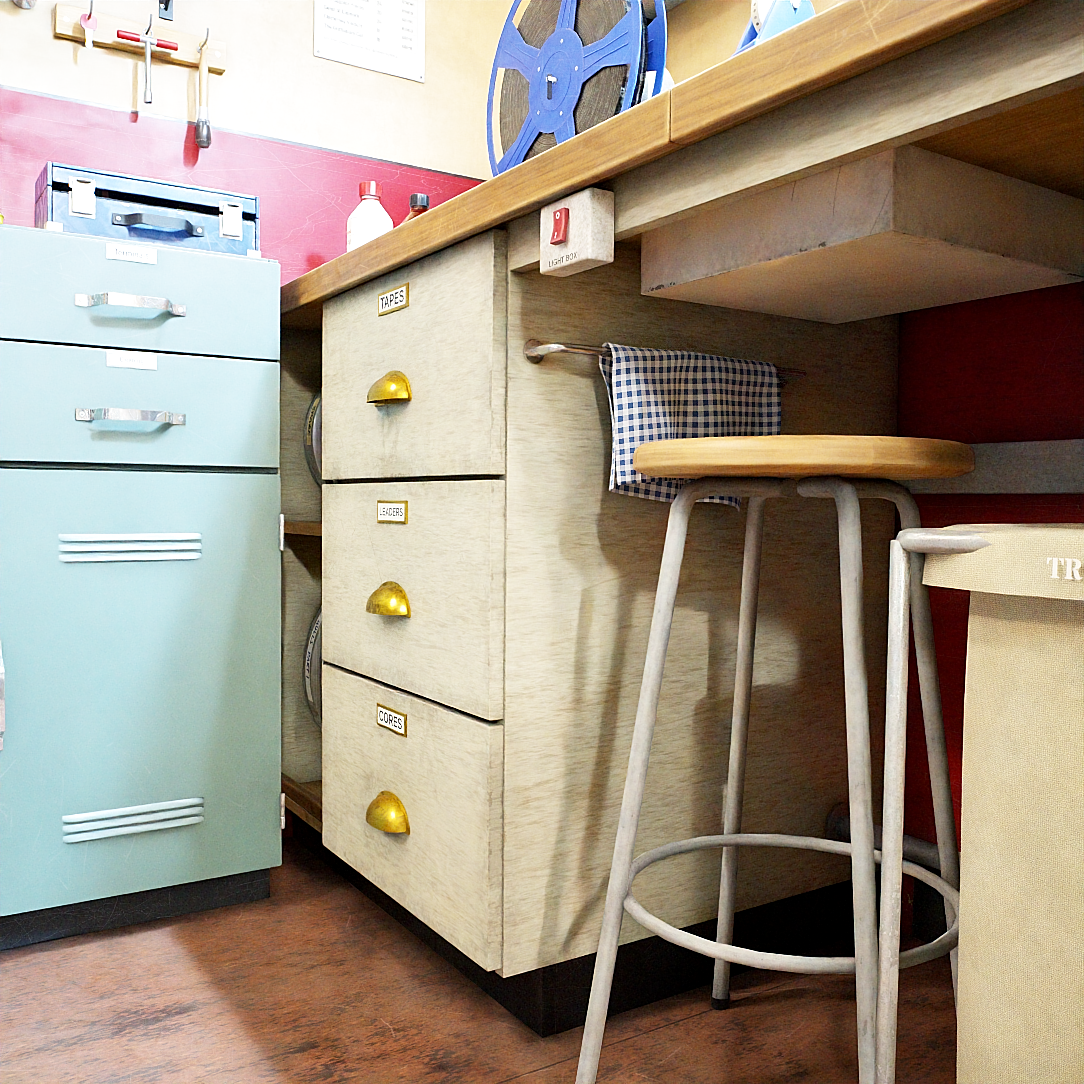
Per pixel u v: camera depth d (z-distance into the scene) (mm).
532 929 1105
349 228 1619
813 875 1344
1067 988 635
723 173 790
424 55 1860
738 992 1229
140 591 1349
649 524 1170
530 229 1021
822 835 1350
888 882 721
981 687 696
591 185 930
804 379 1296
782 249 903
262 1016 1159
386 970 1279
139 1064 1054
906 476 921
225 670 1414
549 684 1104
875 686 1395
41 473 1278
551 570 1100
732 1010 1185
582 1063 961
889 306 1118
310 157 1756
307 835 1722
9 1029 1118
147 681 1358
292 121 1736
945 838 1000
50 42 1529
